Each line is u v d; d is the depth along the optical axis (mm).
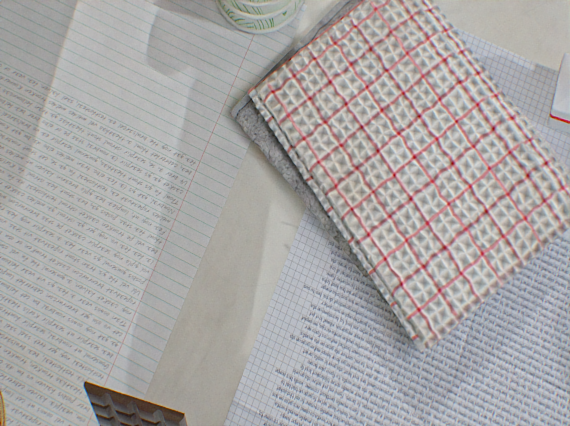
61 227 1047
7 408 998
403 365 1005
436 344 1010
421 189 1031
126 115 1079
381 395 997
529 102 1077
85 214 1050
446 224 1021
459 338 1011
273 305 1022
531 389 997
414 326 995
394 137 1046
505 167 1036
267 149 1056
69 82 1090
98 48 1100
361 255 1017
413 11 1087
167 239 1042
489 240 1016
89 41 1102
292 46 1099
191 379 1004
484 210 1024
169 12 1111
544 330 1012
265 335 1014
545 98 1078
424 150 1042
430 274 1007
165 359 1010
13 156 1068
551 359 1005
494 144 1043
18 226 1048
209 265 1035
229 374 1005
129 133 1073
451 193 1030
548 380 999
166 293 1027
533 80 1084
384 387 999
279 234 1043
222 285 1029
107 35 1104
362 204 1027
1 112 1082
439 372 1002
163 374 1006
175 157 1066
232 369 1007
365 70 1067
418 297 1001
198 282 1030
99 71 1093
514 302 1020
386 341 1011
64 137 1073
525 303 1020
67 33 1105
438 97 1058
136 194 1055
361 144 1045
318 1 1113
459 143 1044
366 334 1013
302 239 1040
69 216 1050
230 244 1041
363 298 1023
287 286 1027
